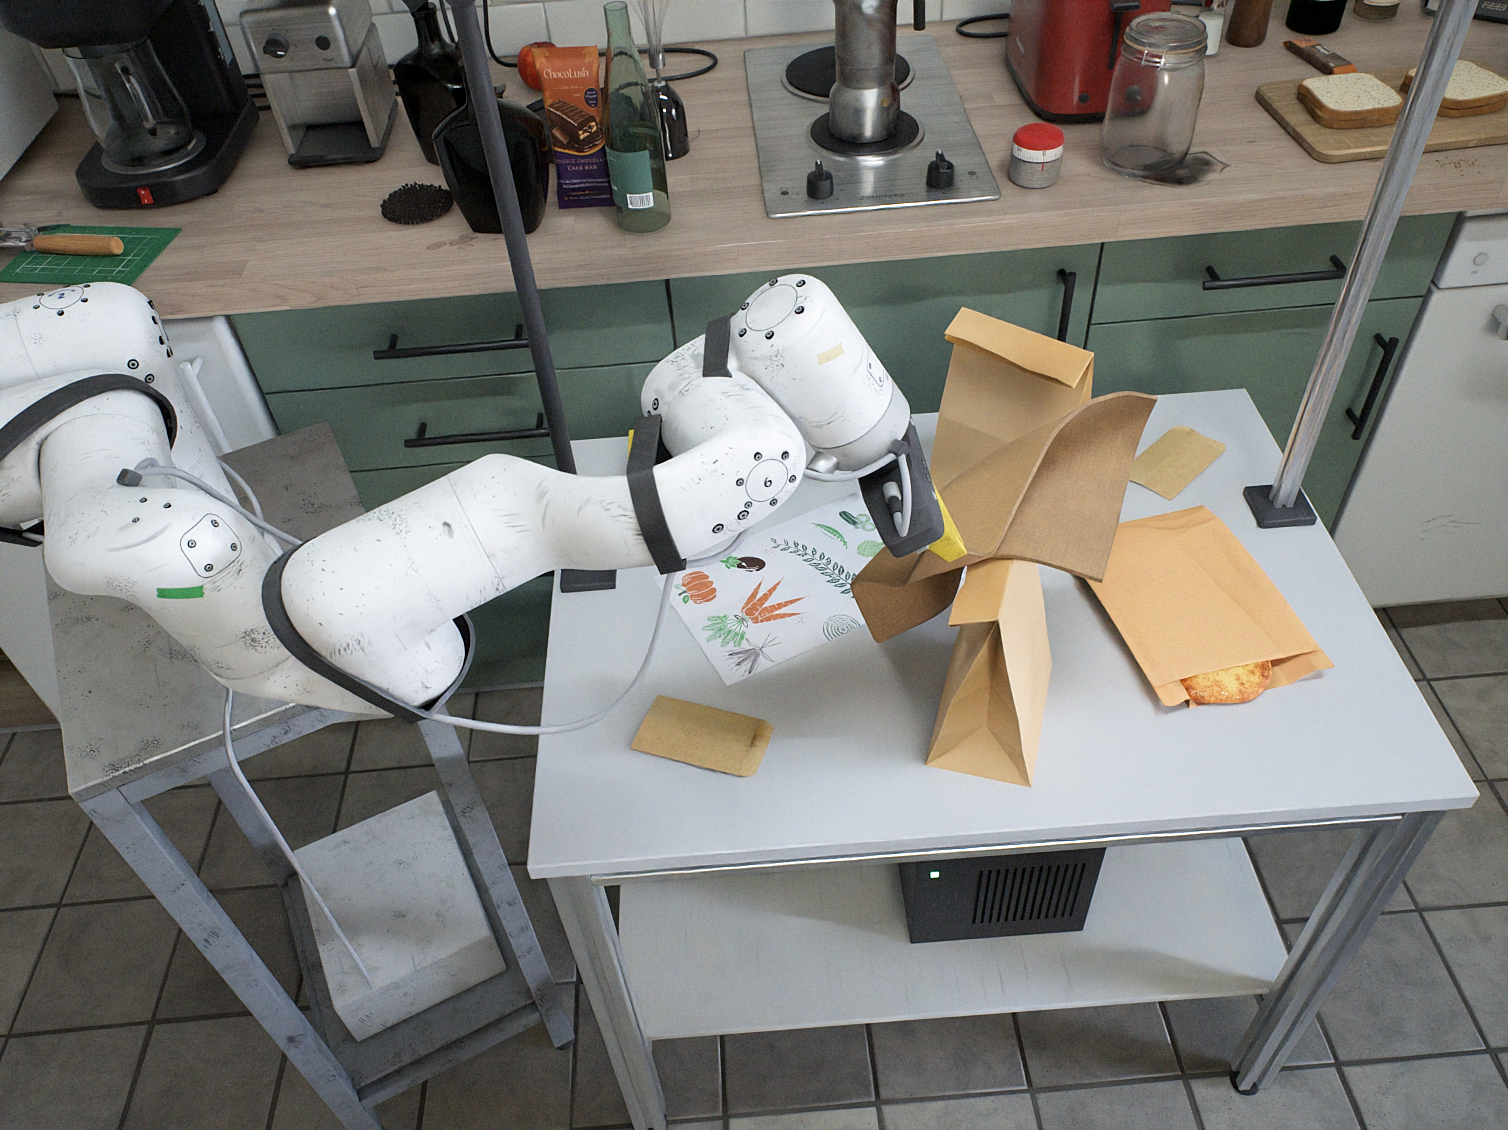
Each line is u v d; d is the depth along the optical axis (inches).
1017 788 42.48
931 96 64.79
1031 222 55.62
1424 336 63.43
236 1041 66.55
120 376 34.29
